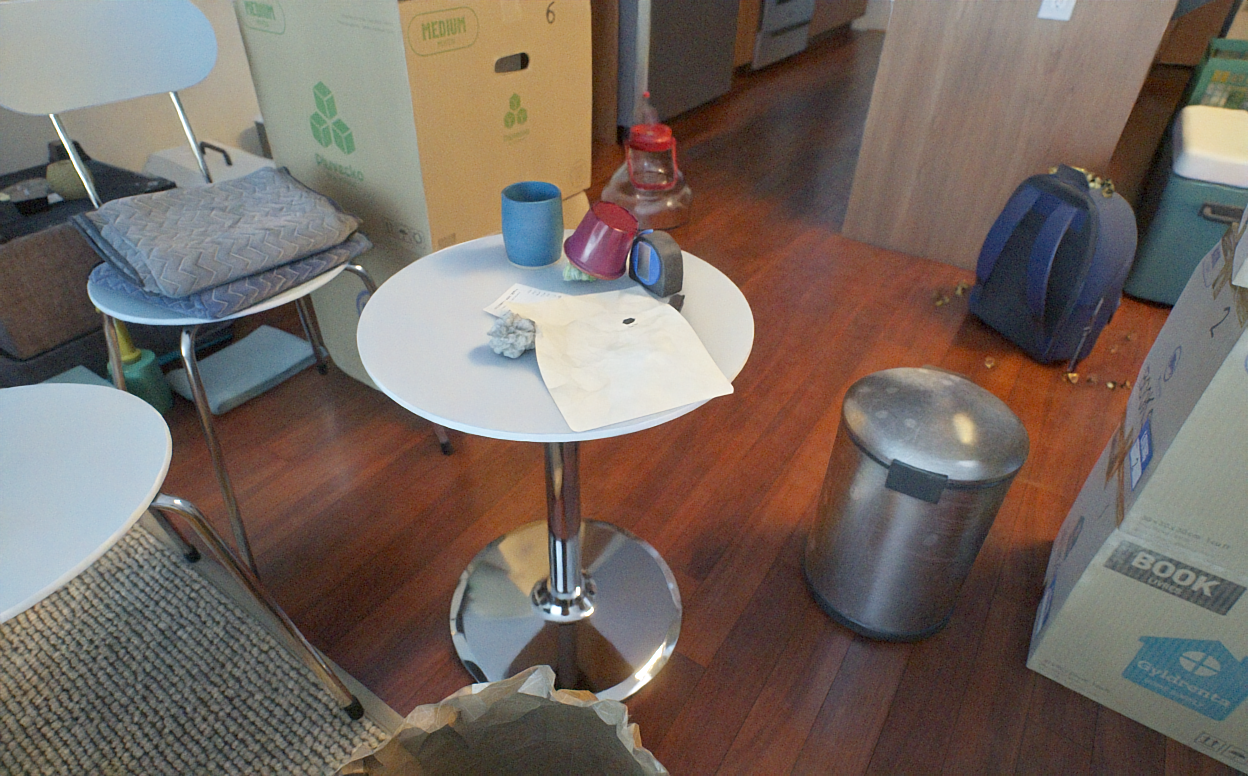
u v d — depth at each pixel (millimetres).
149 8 1191
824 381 1695
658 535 1298
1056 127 1879
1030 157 1946
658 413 679
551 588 1125
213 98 2327
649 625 1117
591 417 670
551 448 940
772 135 3284
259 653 1076
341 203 1370
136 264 1006
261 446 1491
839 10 4995
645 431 1539
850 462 1017
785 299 2020
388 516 1332
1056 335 1705
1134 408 1014
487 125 1259
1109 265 1588
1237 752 950
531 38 1269
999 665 1089
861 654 1103
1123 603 942
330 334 1654
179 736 980
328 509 1346
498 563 1214
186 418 1565
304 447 1489
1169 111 3677
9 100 1071
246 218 1119
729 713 1024
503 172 1334
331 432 1529
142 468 759
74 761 952
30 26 1085
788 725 1011
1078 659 1023
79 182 1573
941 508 948
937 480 918
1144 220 2090
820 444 1508
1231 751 954
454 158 1226
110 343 1254
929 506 951
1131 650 967
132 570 1207
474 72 1193
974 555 1039
